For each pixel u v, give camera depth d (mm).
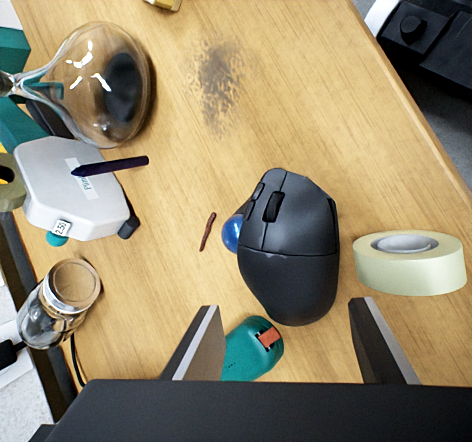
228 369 301
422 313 218
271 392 68
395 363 85
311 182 241
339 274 249
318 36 231
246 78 273
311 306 238
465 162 901
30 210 338
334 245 234
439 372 217
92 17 389
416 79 941
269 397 67
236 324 324
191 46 303
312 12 231
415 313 220
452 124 906
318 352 271
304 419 61
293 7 238
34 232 601
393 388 64
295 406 64
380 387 65
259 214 242
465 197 194
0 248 639
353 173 231
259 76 265
